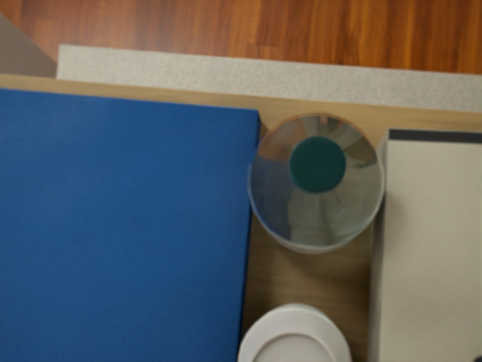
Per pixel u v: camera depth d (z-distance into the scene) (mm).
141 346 709
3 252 722
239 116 716
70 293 716
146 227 715
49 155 725
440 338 640
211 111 718
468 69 2318
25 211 723
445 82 1416
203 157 716
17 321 717
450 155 652
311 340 531
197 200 714
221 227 711
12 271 720
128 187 718
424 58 2329
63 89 779
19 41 1718
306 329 542
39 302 717
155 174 718
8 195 725
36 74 1834
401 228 649
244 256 708
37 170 724
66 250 718
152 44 2381
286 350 532
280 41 2359
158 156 718
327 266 749
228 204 712
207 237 711
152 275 712
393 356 640
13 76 783
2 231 723
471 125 753
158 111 721
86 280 716
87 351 712
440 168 651
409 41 2336
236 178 713
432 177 651
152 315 710
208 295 708
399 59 2333
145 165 719
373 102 1420
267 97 766
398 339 641
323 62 2346
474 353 637
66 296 716
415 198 650
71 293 716
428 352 639
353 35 2347
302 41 2355
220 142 716
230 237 710
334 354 534
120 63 1454
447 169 651
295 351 531
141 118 721
